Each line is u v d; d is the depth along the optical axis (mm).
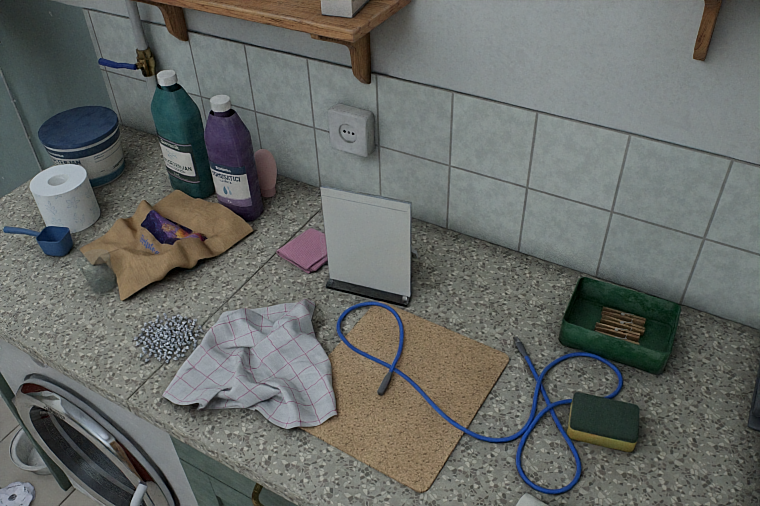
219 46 1362
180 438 1023
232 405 1031
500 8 1026
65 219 1347
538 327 1141
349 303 1198
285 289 1229
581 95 1043
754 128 939
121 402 1064
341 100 1285
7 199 1470
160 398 1051
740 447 953
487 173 1214
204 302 1210
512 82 1090
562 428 982
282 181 1488
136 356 1118
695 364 1070
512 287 1216
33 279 1269
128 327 1168
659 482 918
